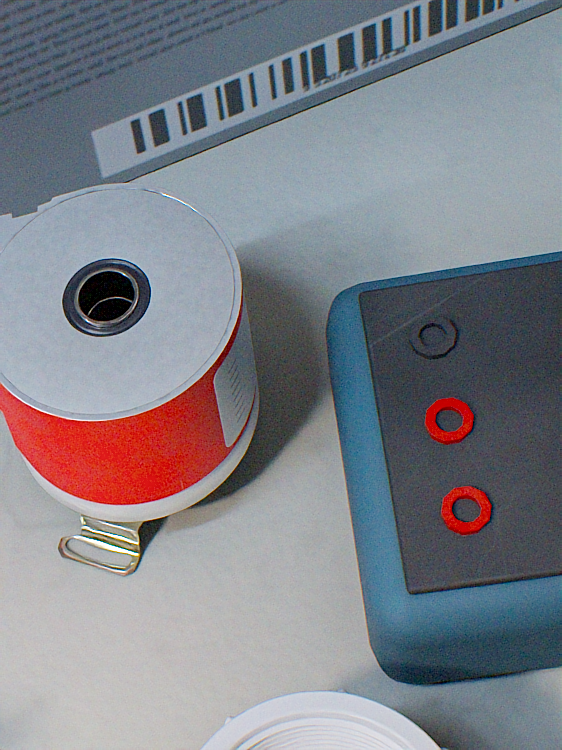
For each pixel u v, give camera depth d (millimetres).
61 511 392
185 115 424
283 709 315
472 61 432
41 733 365
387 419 345
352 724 313
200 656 366
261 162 431
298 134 433
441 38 430
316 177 425
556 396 338
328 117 434
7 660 376
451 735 344
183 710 360
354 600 364
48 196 432
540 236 401
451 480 334
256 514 380
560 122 416
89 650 372
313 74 426
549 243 399
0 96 400
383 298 360
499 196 409
